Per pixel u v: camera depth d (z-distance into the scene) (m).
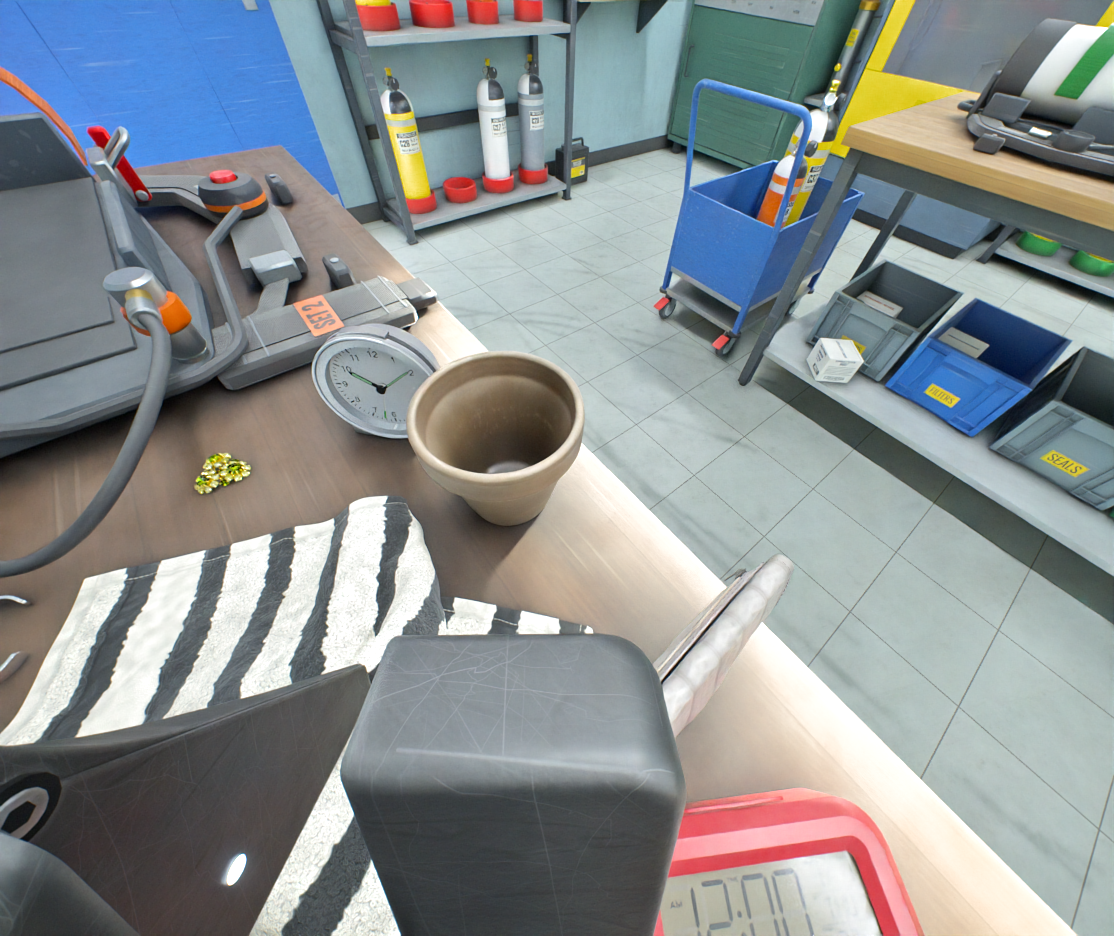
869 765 0.234
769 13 2.544
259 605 0.262
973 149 0.970
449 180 2.517
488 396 0.305
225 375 0.372
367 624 0.242
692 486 1.413
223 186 0.508
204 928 0.073
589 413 1.602
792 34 2.506
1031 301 2.272
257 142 1.781
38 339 0.364
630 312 2.034
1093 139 0.872
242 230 0.516
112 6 1.359
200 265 0.519
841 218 1.653
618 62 2.841
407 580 0.249
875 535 1.328
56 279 0.426
